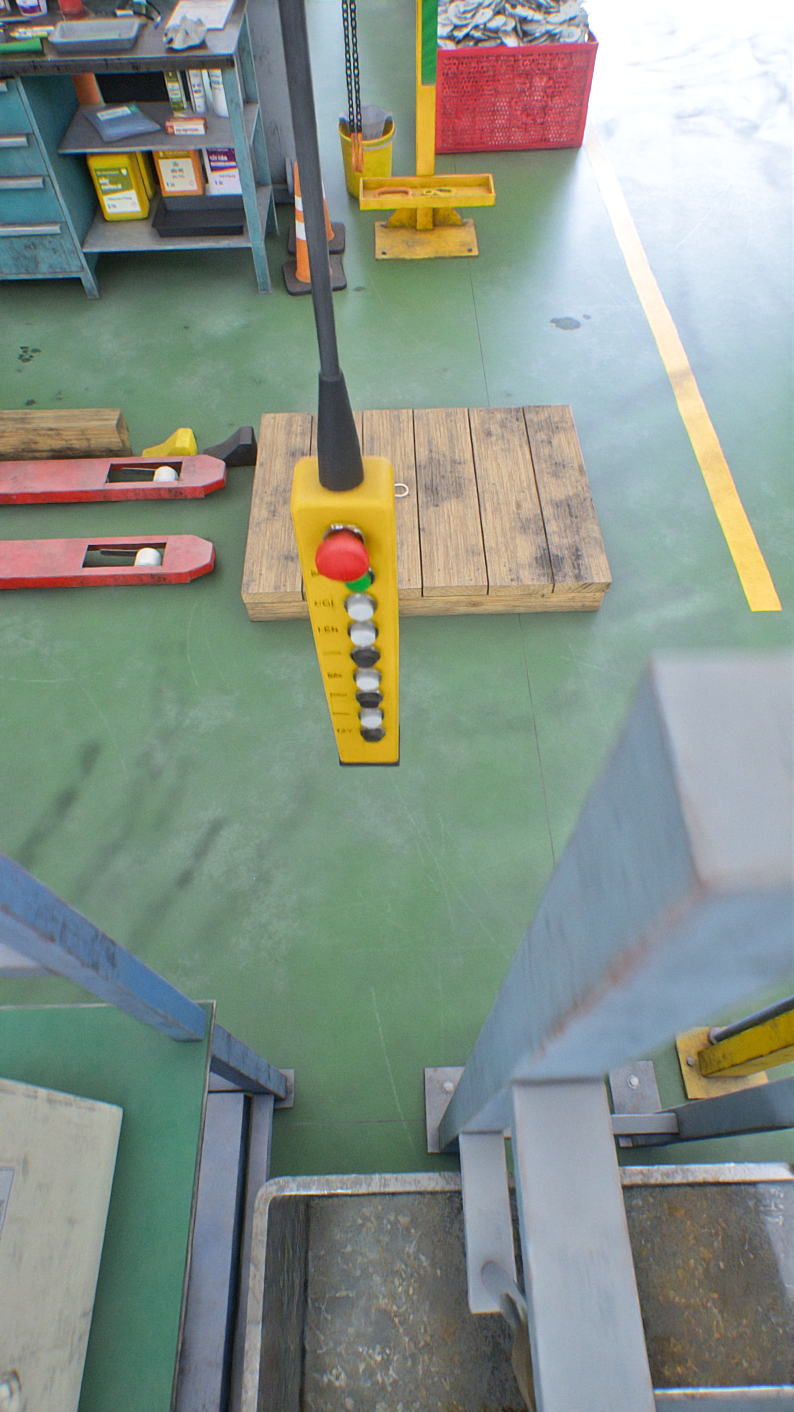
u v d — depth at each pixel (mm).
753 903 139
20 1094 664
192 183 3334
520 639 2277
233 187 3348
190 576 2363
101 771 2060
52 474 2596
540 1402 329
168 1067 932
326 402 484
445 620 2323
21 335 3206
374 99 4474
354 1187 860
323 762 2062
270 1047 1675
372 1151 1564
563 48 3700
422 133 3262
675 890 145
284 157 3599
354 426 507
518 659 2237
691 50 4794
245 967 1770
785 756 143
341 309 3267
